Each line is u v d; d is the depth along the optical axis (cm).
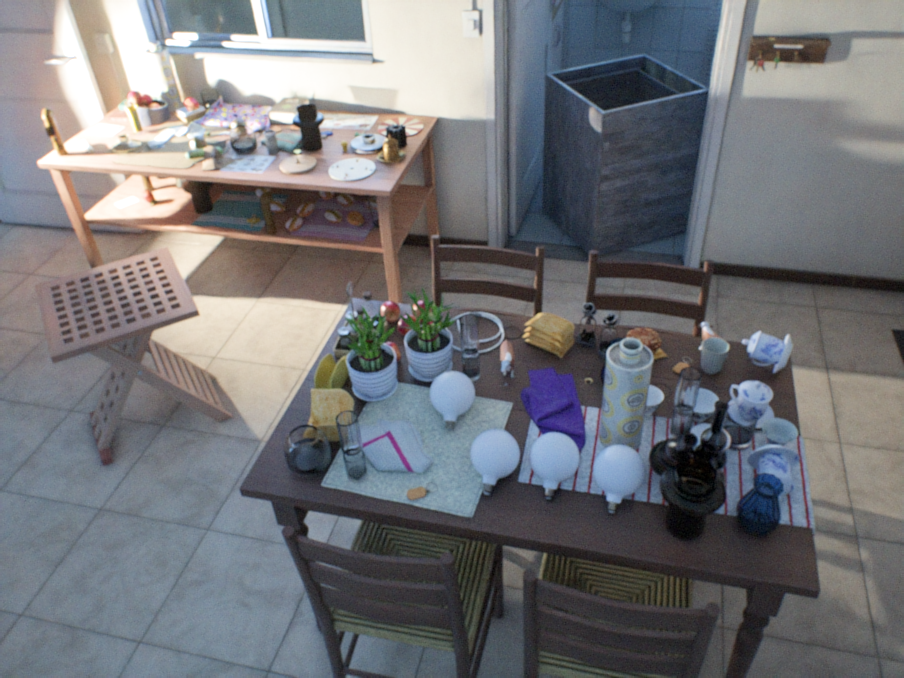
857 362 337.9
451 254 265.1
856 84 323.3
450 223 414.6
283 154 351.4
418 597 176.7
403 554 217.6
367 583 176.3
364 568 169.5
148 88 408.3
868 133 334.2
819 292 378.5
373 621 202.0
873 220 357.3
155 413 332.8
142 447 317.4
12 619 258.1
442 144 386.7
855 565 259.6
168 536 281.7
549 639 177.5
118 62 403.0
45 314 284.0
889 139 333.7
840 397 321.6
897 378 328.9
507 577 261.9
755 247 380.0
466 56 356.1
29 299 404.8
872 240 363.4
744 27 320.2
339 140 360.4
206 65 391.6
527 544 184.8
